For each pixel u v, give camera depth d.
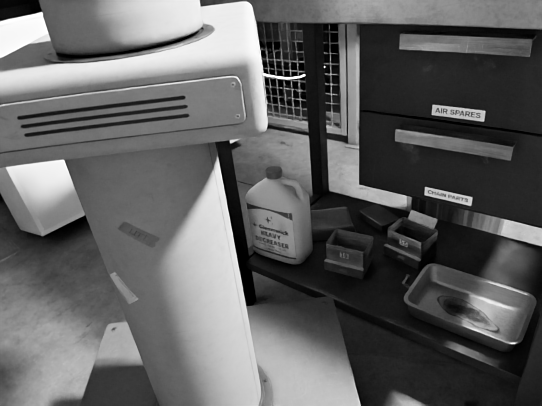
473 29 0.626
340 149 2.323
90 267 1.674
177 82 0.378
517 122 0.650
